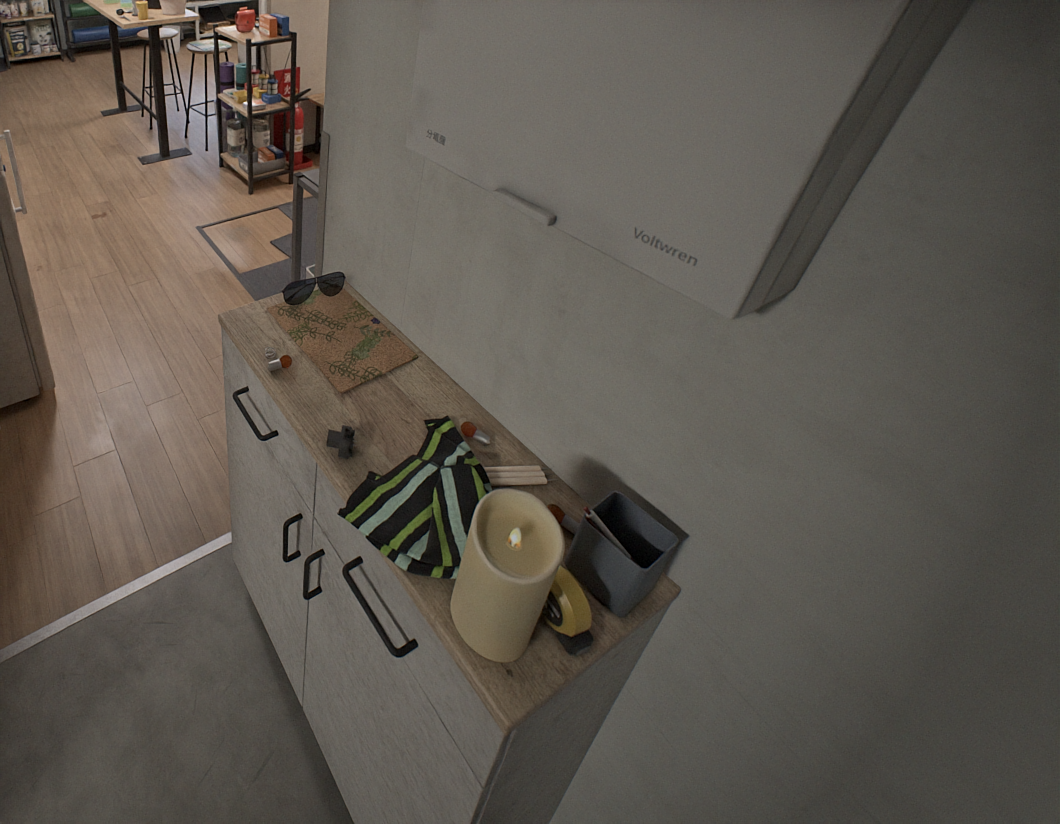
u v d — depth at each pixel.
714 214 0.505
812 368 0.558
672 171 0.527
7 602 1.592
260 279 2.855
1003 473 0.476
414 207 1.024
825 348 0.546
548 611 0.686
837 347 0.539
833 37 0.417
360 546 0.848
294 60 3.362
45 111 5.020
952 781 0.558
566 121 0.609
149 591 1.609
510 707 0.629
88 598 1.596
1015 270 0.444
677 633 0.755
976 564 0.503
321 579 1.026
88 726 1.361
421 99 0.798
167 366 2.359
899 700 0.573
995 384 0.466
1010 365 0.458
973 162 0.448
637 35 0.527
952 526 0.508
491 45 0.672
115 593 1.605
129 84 5.652
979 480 0.487
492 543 0.627
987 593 0.502
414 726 0.826
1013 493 0.474
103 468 1.950
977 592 0.507
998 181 0.441
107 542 1.730
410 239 1.055
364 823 1.119
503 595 0.607
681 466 0.693
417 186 1.004
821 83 0.427
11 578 1.646
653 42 0.517
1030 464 0.463
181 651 1.484
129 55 6.601
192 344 2.469
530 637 0.658
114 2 4.013
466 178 0.756
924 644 0.545
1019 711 0.507
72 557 1.693
